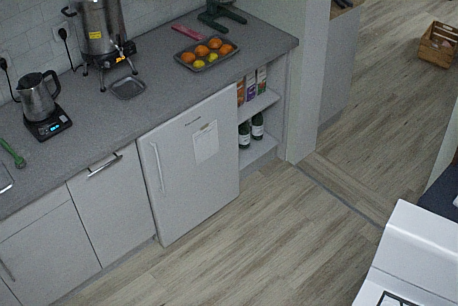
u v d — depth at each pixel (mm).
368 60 3806
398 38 4049
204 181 2475
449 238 1161
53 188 1845
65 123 1970
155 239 2646
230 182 2652
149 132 2021
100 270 2327
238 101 2598
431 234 1176
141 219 2345
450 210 1586
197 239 2639
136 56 2339
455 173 1710
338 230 2639
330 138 3170
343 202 2778
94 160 1873
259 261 2521
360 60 3807
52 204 1883
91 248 2193
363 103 3417
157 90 2134
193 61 2270
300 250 2558
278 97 2679
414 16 4343
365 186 2859
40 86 1897
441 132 3170
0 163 1835
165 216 2399
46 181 1764
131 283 2444
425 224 1200
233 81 2217
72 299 2371
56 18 2087
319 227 2661
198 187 2466
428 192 1653
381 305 1345
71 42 2215
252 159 2827
